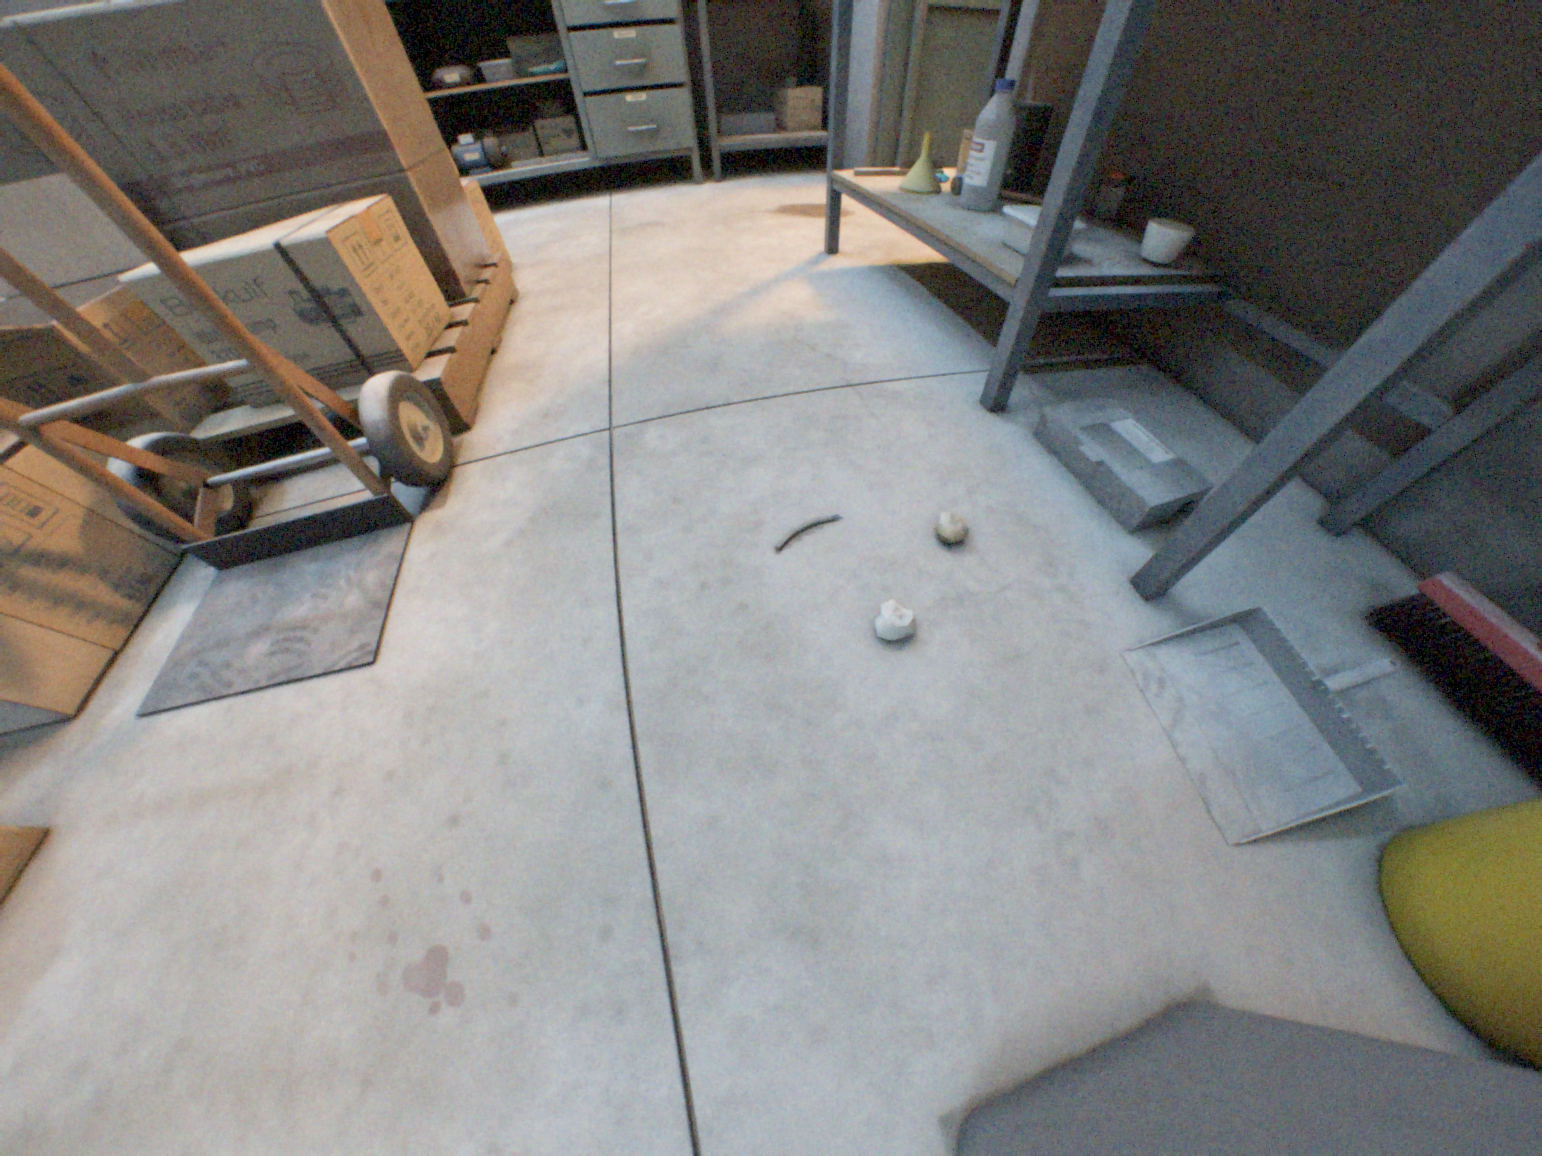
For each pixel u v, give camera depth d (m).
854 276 1.249
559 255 1.484
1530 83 0.391
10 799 0.428
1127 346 1.026
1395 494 0.560
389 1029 0.328
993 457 0.760
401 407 0.659
